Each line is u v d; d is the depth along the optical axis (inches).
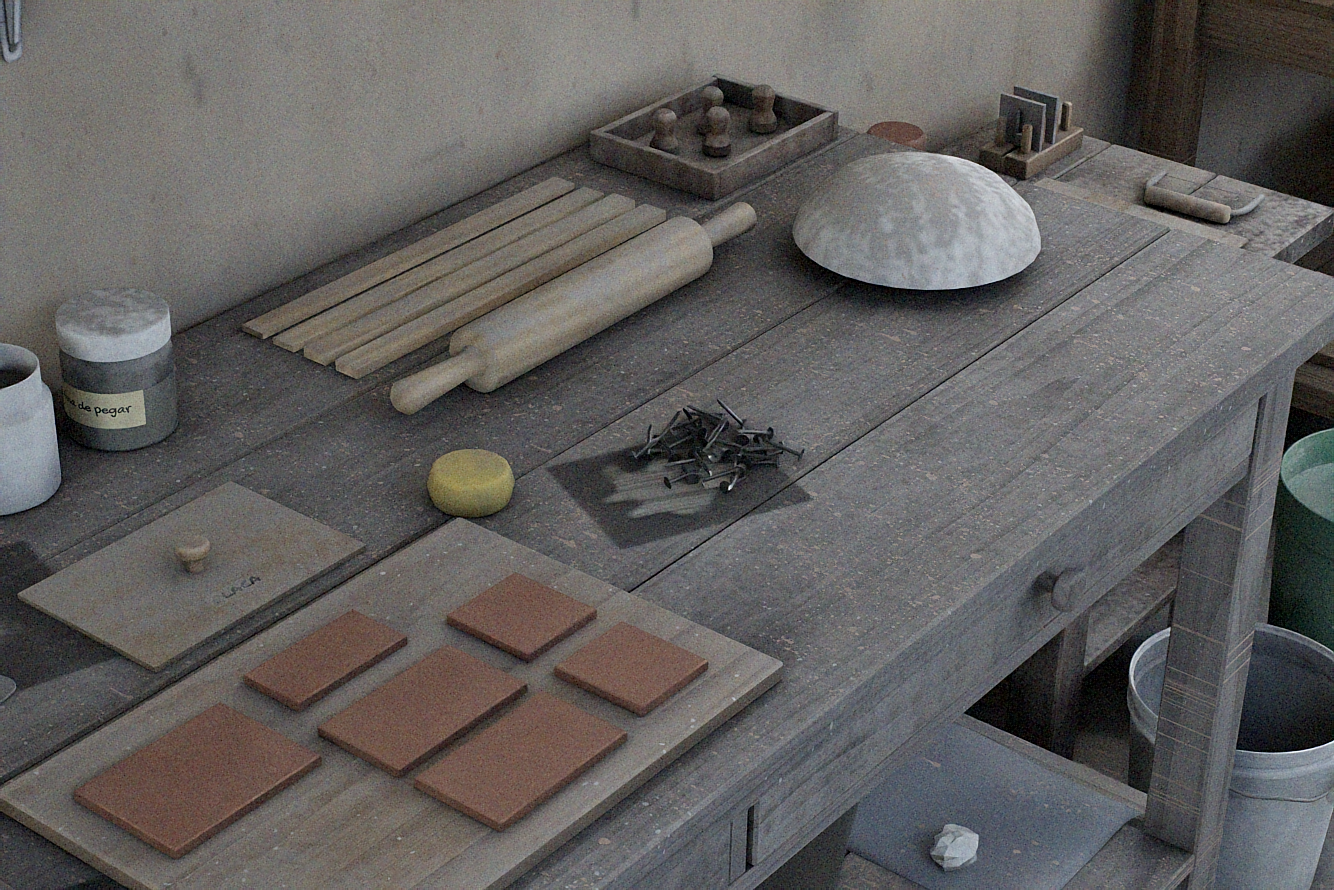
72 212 78.50
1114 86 133.43
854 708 66.86
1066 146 118.61
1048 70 126.93
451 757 61.93
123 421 75.69
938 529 73.27
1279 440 89.99
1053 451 77.31
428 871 58.67
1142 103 136.80
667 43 100.47
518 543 71.09
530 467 76.00
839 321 84.61
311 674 64.86
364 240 89.82
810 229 87.13
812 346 83.02
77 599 68.95
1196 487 85.52
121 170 79.55
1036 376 81.49
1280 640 111.74
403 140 89.75
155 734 63.05
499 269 86.81
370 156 88.64
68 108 77.02
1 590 69.62
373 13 86.40
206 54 80.85
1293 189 153.06
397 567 69.90
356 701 64.42
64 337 74.85
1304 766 104.55
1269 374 83.20
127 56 78.23
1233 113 146.91
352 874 58.53
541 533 72.69
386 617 67.75
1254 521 90.64
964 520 73.72
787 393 80.20
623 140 94.56
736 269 87.91
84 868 59.46
